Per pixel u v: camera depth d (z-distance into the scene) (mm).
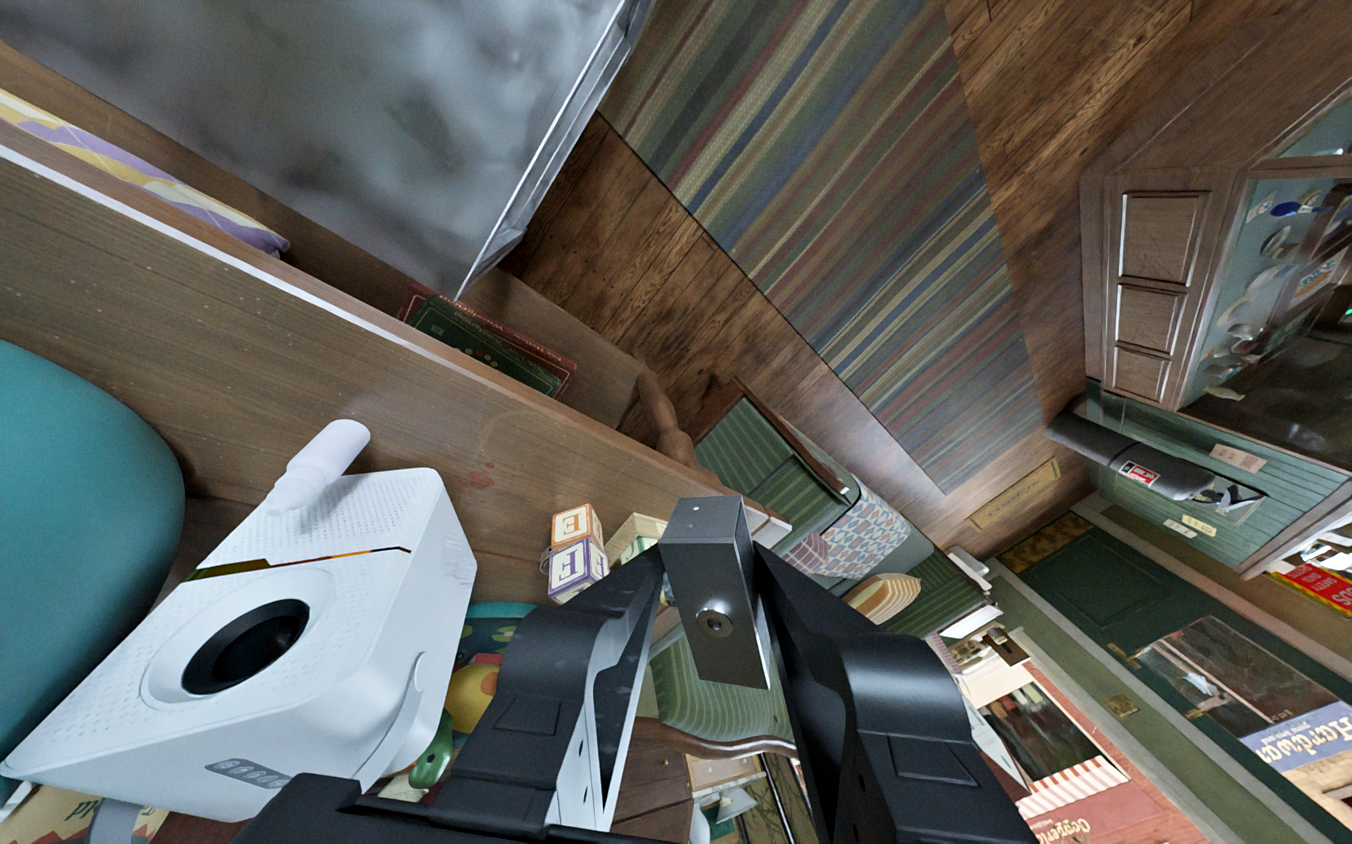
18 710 125
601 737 85
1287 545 1762
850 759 60
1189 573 2652
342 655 155
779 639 101
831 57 787
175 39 213
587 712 65
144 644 152
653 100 744
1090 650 2822
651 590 112
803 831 2355
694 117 781
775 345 1218
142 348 183
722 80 757
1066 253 1352
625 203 844
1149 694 2548
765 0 703
